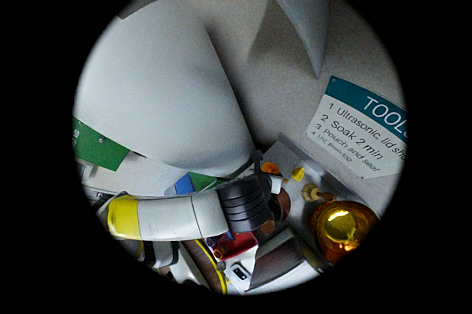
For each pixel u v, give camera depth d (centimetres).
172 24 6.3
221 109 22.6
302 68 12.2
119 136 8.1
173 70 10.0
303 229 15.8
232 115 28.3
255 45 16.0
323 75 9.8
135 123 8.9
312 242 11.2
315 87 12.6
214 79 18.3
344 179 15.1
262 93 29.2
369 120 5.8
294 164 32.6
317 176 25.6
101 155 17.0
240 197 8.6
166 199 7.2
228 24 14.9
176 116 13.6
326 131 15.4
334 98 10.1
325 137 16.5
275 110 29.7
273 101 27.3
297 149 30.8
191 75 12.9
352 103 7.6
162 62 8.1
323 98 12.1
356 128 8.4
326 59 7.7
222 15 13.0
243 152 43.1
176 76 10.8
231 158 35.5
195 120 17.0
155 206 5.9
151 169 60.9
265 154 40.0
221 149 27.8
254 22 10.9
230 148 31.8
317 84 11.8
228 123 26.7
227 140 28.5
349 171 12.8
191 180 83.2
